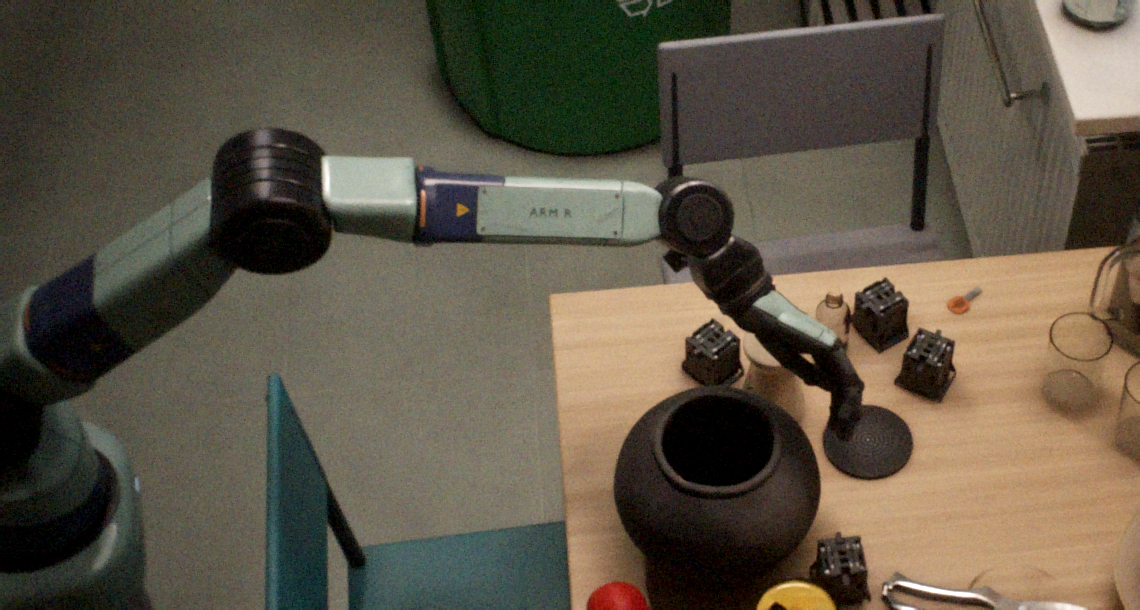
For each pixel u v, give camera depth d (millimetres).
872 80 2461
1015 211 2734
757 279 1758
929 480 2033
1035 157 2593
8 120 3399
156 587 2772
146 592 2087
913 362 2073
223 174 1614
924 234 2659
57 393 1730
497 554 2290
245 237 1604
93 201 3275
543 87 3241
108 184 3302
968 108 2990
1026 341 2165
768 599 1831
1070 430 2082
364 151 3374
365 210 1628
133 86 3466
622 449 1887
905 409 2095
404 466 2924
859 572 1884
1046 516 2006
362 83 3489
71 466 1839
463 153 3377
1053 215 2535
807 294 2203
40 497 1815
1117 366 2144
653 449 1844
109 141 3372
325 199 1619
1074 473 2044
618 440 2057
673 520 1818
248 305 3130
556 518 2868
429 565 2278
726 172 3364
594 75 3217
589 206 1696
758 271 1758
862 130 2516
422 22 3605
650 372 2120
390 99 3464
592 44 3160
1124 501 2022
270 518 1884
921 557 1968
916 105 2504
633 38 3177
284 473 1945
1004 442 2069
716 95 2428
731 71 2406
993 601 1925
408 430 2970
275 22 3593
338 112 3437
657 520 1825
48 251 3196
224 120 3415
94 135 3380
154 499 2873
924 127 2533
